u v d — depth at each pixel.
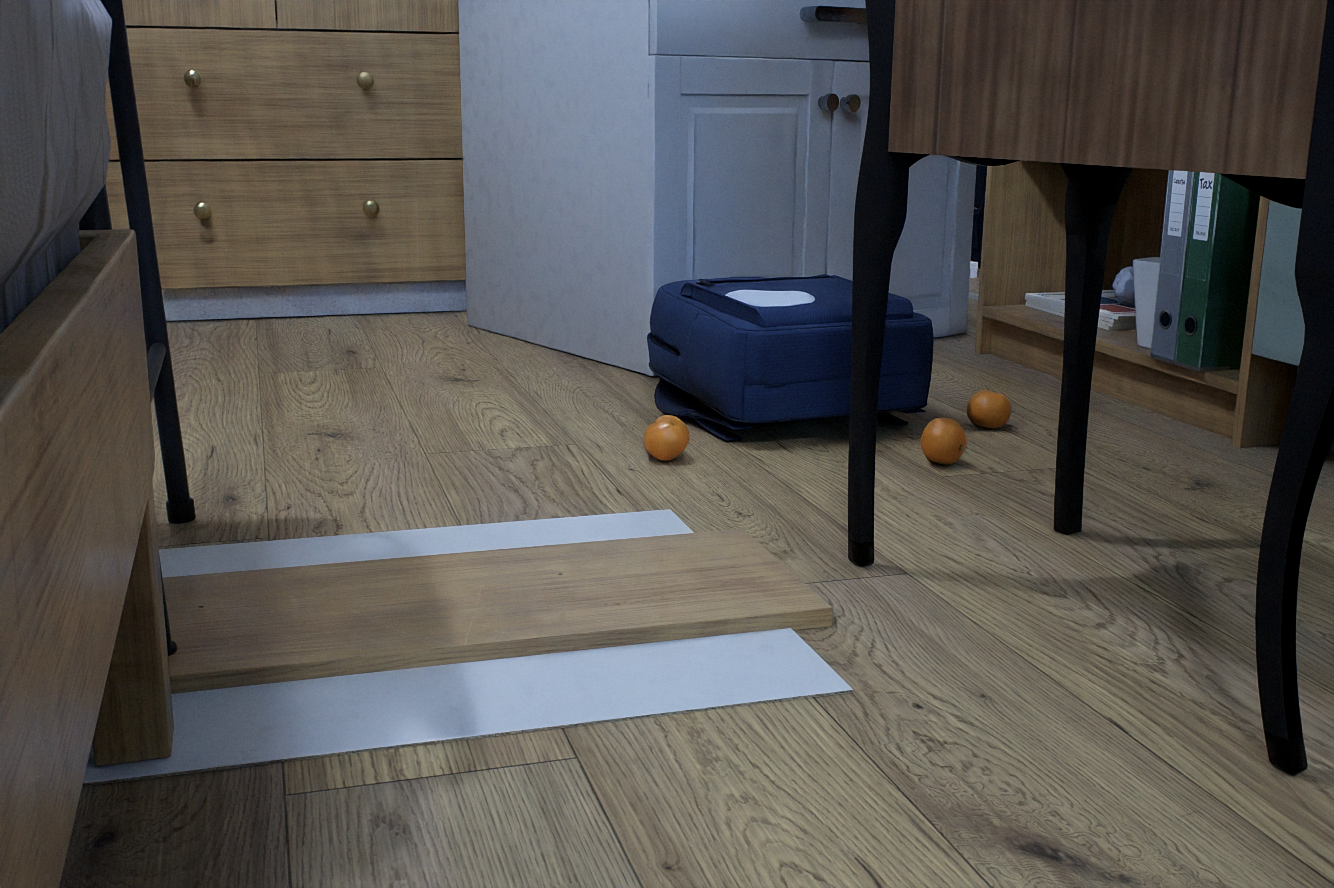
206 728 1.004
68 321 0.556
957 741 1.001
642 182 2.205
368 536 1.438
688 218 2.237
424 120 2.753
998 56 1.102
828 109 2.331
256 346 2.505
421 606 1.203
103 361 0.664
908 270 2.564
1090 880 0.825
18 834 0.381
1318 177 0.870
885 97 1.229
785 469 1.720
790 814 0.898
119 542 0.682
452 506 1.554
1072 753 0.984
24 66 0.495
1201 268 1.882
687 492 1.617
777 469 1.719
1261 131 0.902
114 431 0.692
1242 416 1.835
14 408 0.418
